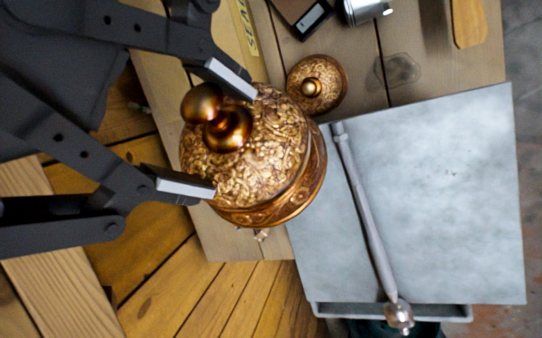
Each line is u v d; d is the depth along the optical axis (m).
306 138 0.165
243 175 0.153
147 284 0.544
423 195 0.320
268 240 0.619
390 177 0.325
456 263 0.332
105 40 0.084
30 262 0.191
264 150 0.153
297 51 0.475
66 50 0.083
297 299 1.321
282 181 0.157
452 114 0.285
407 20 0.413
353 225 0.359
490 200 0.299
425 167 0.309
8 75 0.075
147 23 0.092
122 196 0.115
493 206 0.300
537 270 1.254
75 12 0.075
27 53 0.077
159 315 0.557
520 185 1.171
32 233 0.091
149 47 0.095
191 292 0.655
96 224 0.106
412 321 0.343
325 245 0.381
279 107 0.162
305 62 0.427
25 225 0.088
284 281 1.209
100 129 0.512
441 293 0.350
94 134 0.499
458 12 0.339
